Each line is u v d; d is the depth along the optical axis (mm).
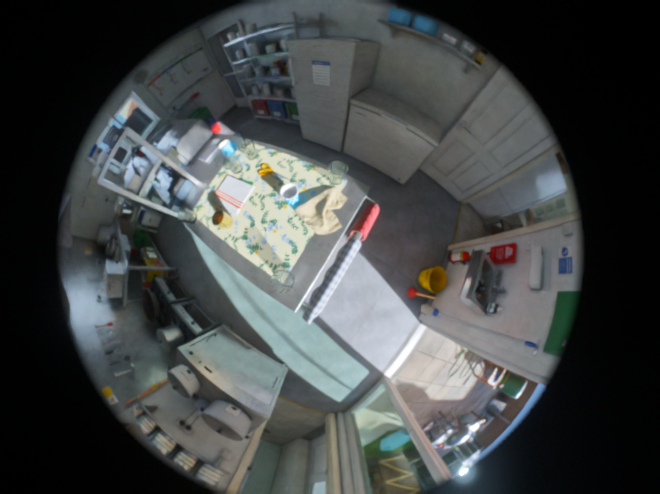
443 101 610
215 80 989
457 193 1482
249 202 681
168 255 1612
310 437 1220
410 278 1509
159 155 343
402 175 1448
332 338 1462
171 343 794
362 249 1556
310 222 648
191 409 460
